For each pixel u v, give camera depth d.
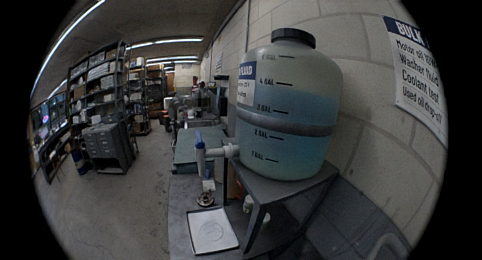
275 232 0.502
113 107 1.714
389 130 0.181
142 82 3.043
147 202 1.379
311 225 0.468
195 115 2.248
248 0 0.771
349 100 0.319
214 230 0.504
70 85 0.723
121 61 1.460
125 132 1.941
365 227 0.197
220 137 1.368
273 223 0.555
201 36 2.412
